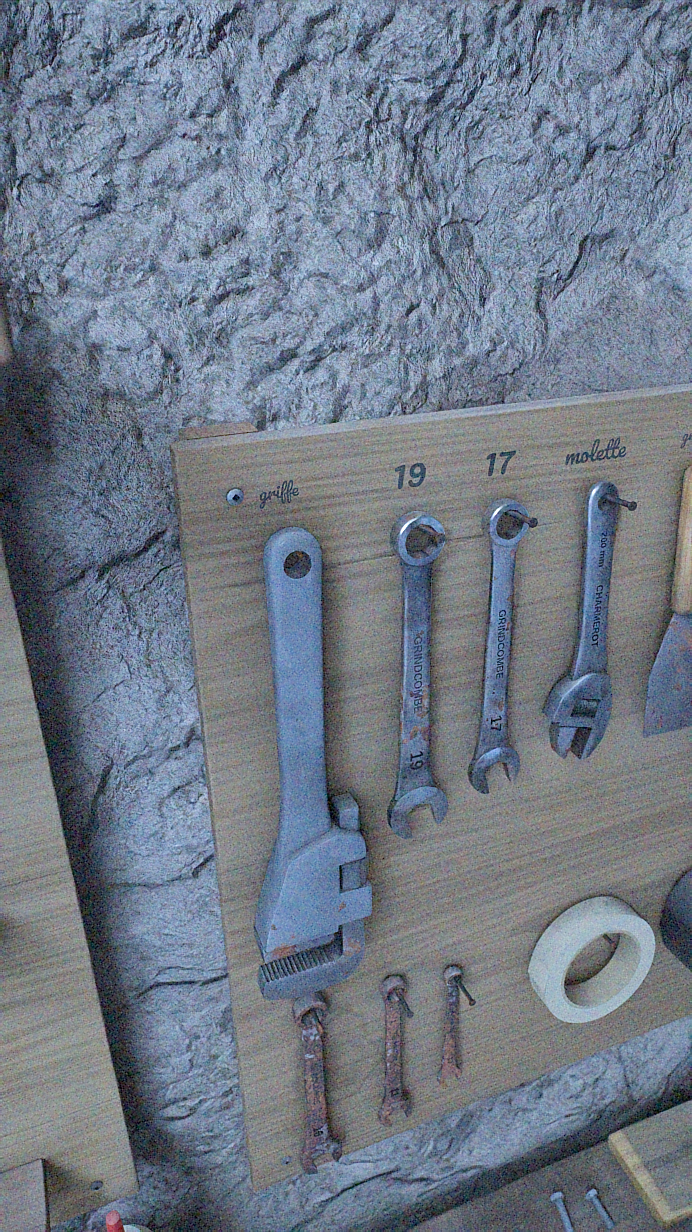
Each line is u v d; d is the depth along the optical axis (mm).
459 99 466
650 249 555
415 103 458
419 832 627
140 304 446
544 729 630
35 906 524
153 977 647
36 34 388
